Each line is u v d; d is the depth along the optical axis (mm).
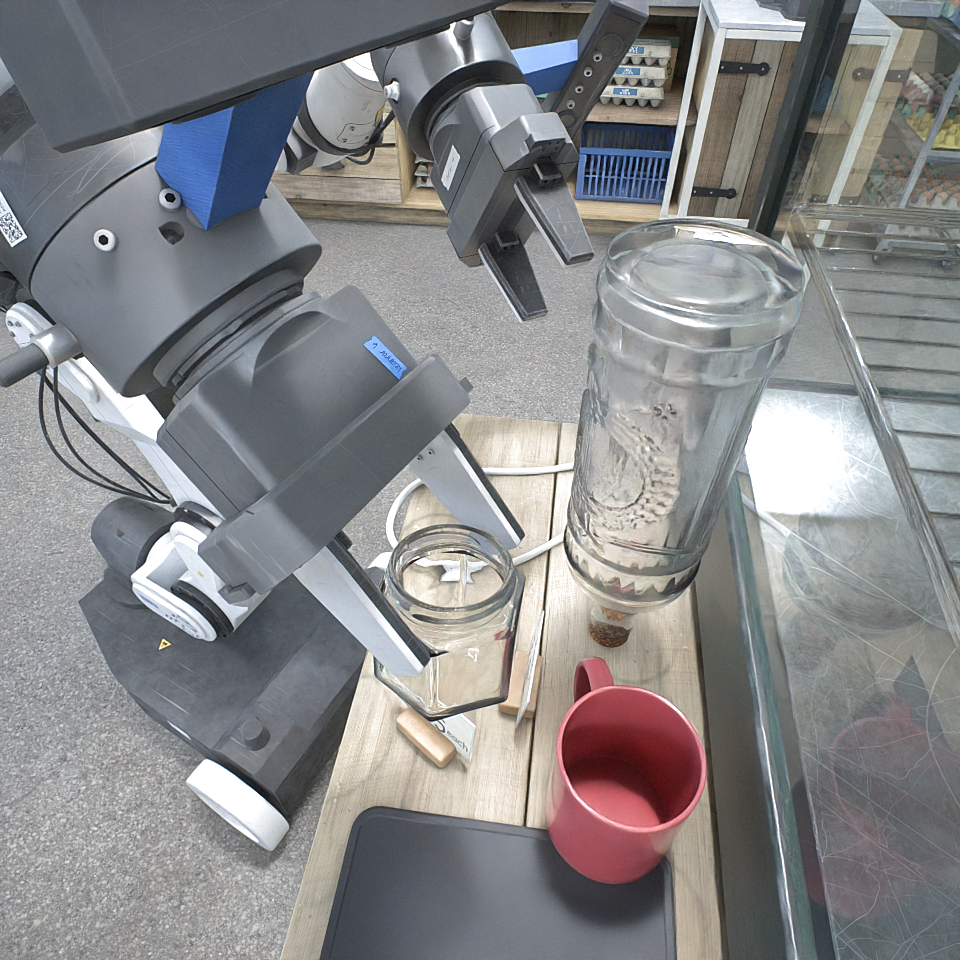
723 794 406
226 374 210
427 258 2752
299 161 660
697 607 540
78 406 2112
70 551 1711
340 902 397
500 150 385
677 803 402
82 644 1524
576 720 398
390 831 425
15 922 1144
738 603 417
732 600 430
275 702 1227
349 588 228
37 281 203
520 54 464
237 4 117
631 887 402
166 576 1293
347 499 221
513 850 416
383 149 2691
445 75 406
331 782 447
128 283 194
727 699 418
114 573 1379
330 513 217
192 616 1206
